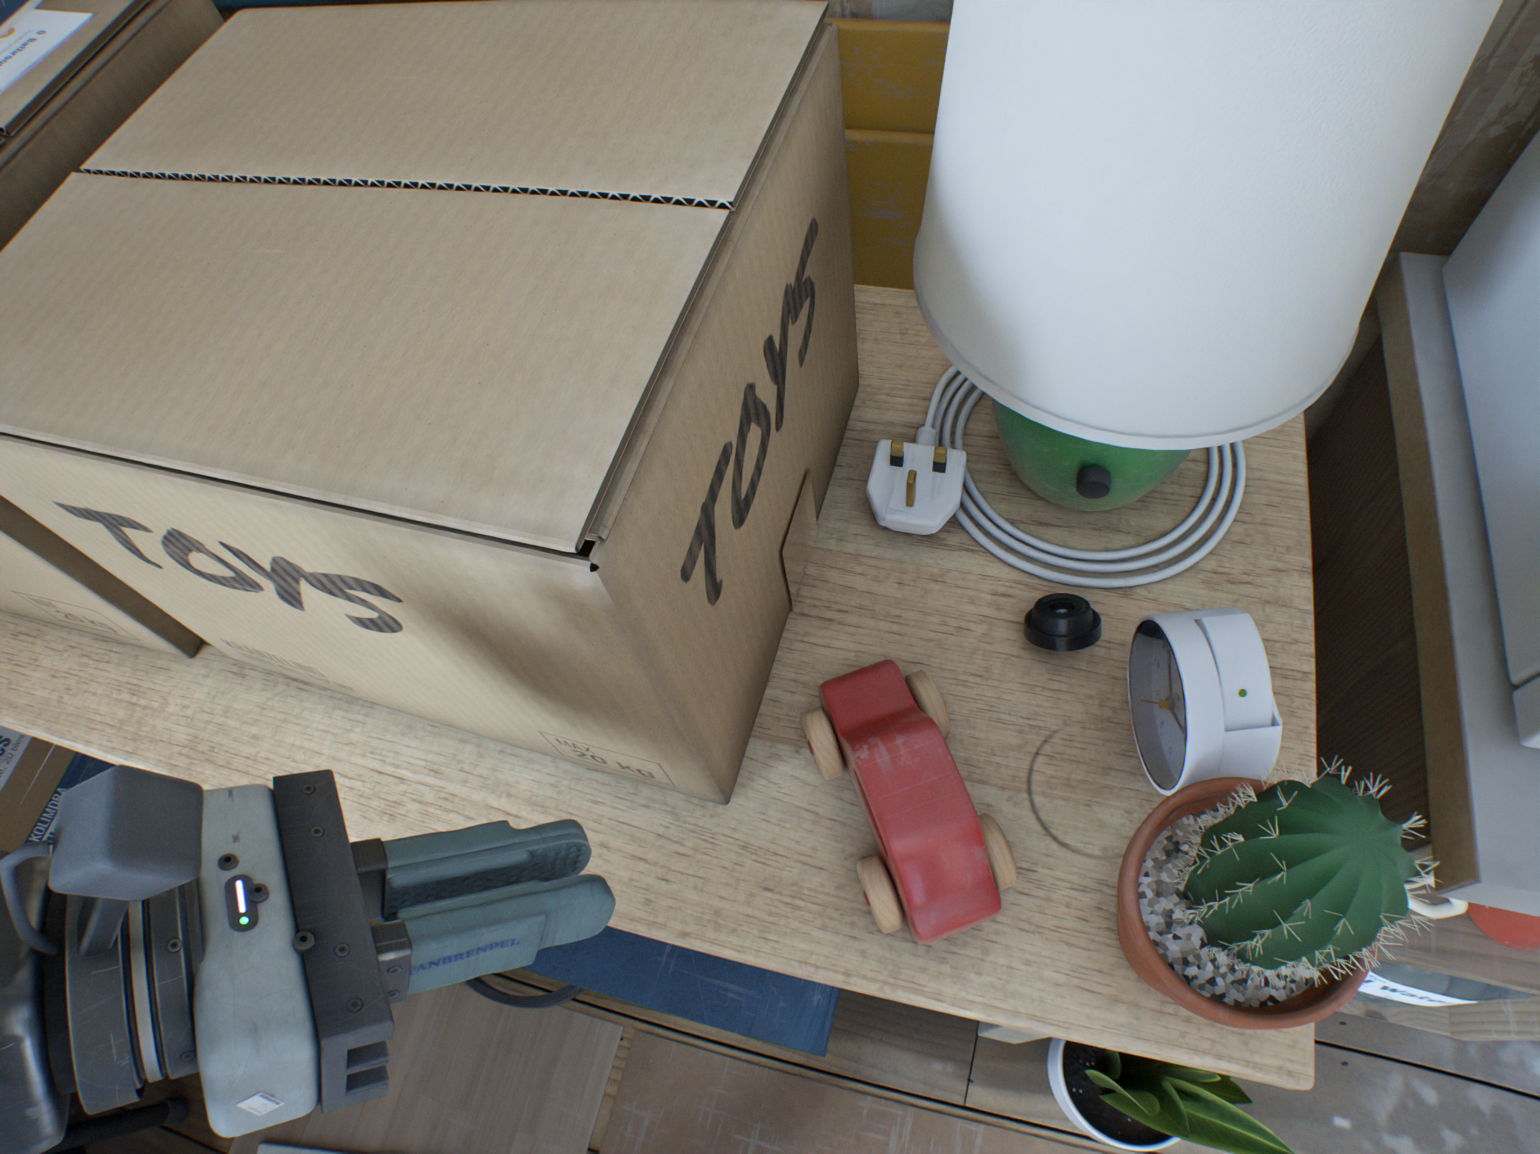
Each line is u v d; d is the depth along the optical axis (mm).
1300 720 413
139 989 221
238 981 230
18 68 394
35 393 295
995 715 437
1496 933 662
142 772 191
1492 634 440
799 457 431
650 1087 1016
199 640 520
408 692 429
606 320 268
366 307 288
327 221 317
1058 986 373
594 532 239
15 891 190
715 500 320
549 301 275
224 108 373
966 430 523
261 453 262
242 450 264
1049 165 278
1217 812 341
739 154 300
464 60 361
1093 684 438
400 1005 1099
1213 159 249
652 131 315
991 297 336
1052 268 304
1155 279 287
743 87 321
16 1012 201
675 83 329
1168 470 439
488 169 317
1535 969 661
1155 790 408
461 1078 1046
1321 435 718
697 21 350
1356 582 603
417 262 295
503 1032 1068
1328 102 231
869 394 546
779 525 420
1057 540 480
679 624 308
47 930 221
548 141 321
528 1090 1030
